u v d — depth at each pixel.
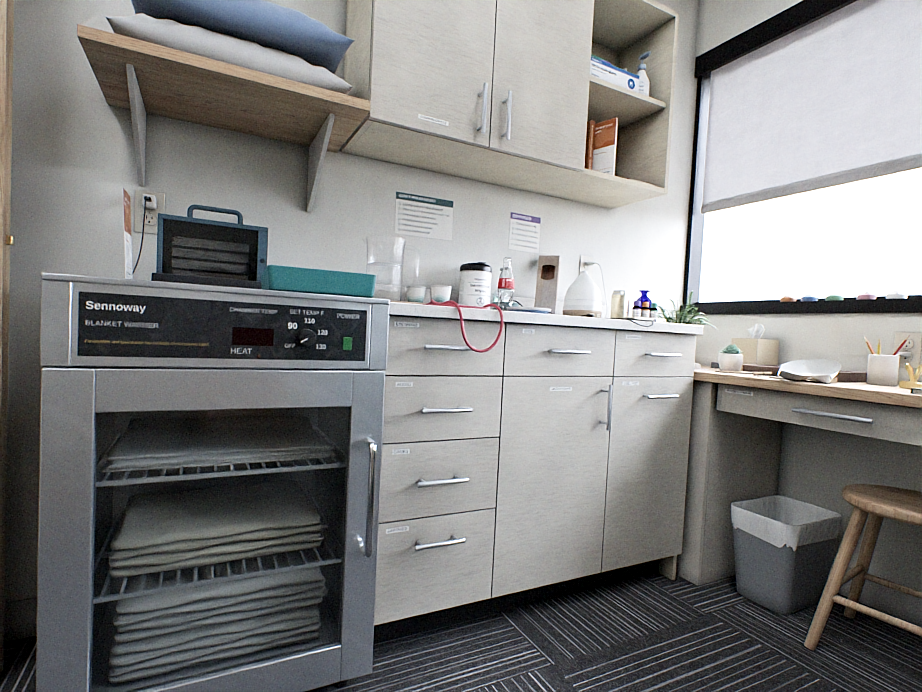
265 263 1.383
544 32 1.555
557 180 1.773
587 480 1.550
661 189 1.853
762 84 2.088
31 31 1.236
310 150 1.525
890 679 1.301
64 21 1.264
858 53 1.782
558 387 1.476
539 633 1.425
